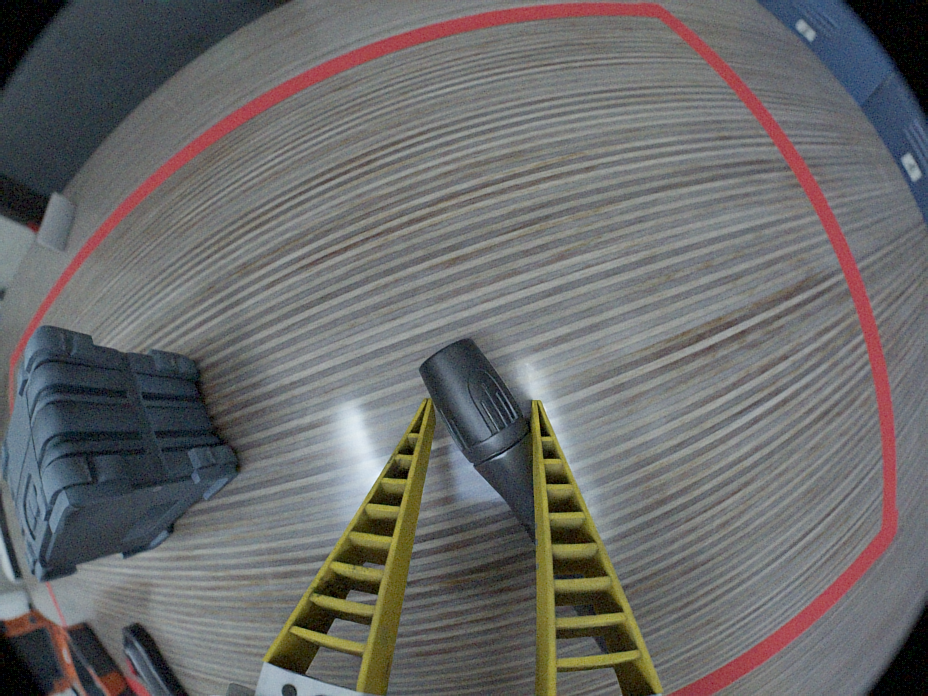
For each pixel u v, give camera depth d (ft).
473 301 0.582
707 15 0.629
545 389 0.549
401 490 0.395
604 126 0.600
